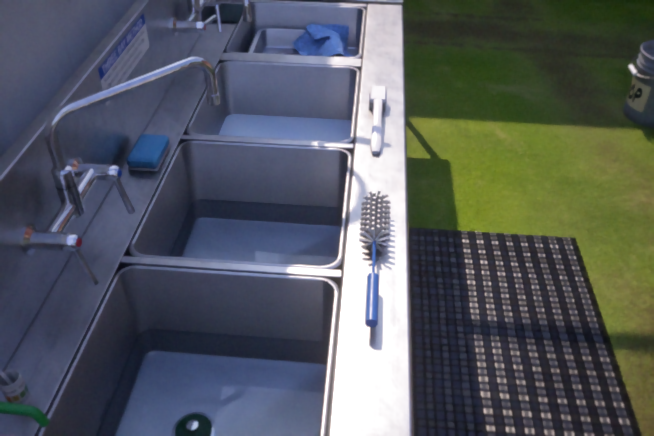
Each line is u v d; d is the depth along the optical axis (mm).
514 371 2091
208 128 1751
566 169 3013
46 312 1094
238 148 1522
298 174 1556
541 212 2750
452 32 4251
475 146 3162
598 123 3346
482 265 2483
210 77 1150
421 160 3061
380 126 1525
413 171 2989
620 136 3248
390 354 1025
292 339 1277
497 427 1929
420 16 4462
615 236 2637
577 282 2415
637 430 1928
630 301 2351
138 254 1212
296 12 2228
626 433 1917
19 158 1006
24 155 1019
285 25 2262
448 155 3097
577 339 2198
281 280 1172
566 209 2775
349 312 1095
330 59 1873
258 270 1178
